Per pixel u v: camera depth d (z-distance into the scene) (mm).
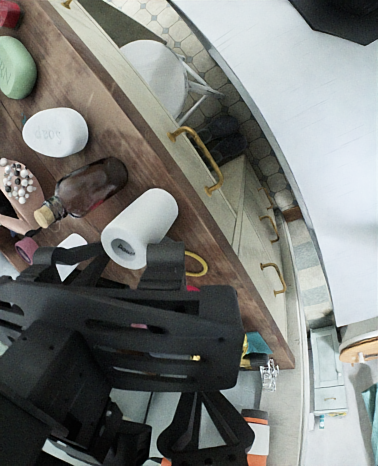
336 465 609
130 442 70
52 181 230
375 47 121
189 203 191
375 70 141
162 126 246
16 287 60
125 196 208
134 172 186
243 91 604
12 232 351
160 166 175
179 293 73
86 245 143
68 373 52
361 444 620
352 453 610
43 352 51
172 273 85
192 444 99
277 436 256
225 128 788
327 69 173
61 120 139
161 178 182
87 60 128
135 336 60
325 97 199
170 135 249
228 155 860
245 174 653
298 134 248
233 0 149
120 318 57
